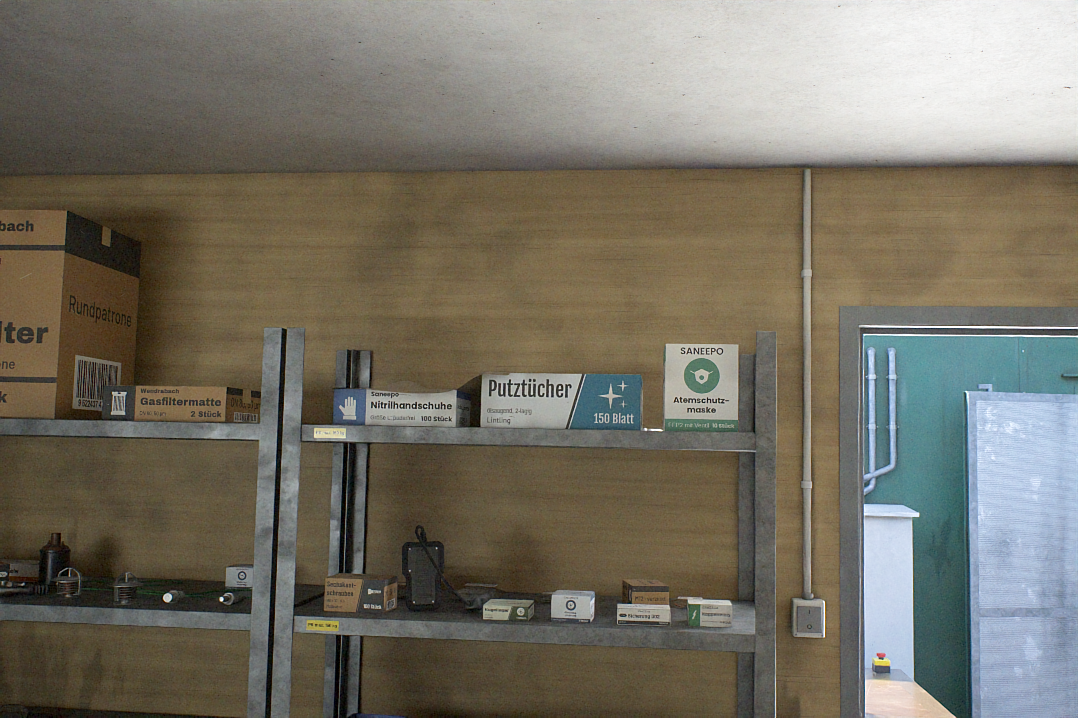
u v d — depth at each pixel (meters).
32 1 1.566
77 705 2.461
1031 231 2.306
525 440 1.935
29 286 2.135
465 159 2.367
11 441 2.539
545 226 2.433
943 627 5.267
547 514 2.374
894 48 1.674
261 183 2.523
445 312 2.443
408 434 1.961
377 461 2.430
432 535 2.400
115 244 2.345
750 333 2.357
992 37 1.622
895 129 2.085
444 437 1.953
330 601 2.019
